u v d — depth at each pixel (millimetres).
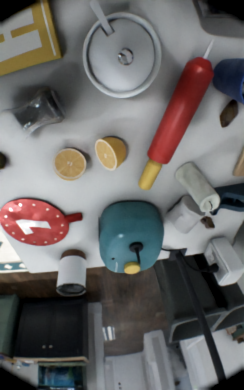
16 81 276
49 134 339
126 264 453
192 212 419
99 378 1851
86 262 615
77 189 425
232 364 1865
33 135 336
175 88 296
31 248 537
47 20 219
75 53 264
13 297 2154
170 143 328
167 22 250
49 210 444
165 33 260
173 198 481
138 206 441
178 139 327
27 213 444
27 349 1793
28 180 394
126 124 346
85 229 513
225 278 542
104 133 352
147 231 401
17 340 1855
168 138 323
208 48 256
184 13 242
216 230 596
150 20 246
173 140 324
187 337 1101
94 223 502
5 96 286
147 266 477
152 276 2289
